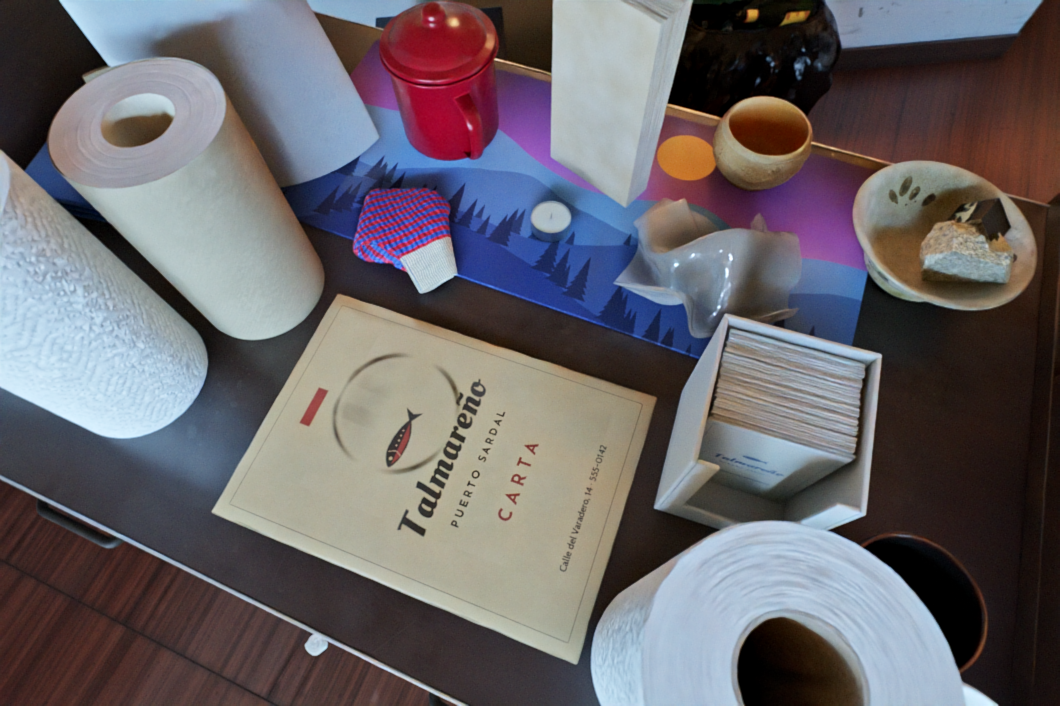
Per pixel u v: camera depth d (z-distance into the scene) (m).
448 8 0.541
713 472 0.359
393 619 0.447
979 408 0.499
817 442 0.365
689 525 0.468
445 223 0.572
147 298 0.462
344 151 0.618
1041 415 0.483
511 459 0.489
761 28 1.432
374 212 0.581
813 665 0.263
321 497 0.481
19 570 1.420
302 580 0.460
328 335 0.542
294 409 0.513
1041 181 1.794
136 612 1.373
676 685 0.225
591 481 0.479
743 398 0.378
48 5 0.606
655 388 0.517
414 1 1.690
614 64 0.474
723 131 0.564
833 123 1.916
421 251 0.559
